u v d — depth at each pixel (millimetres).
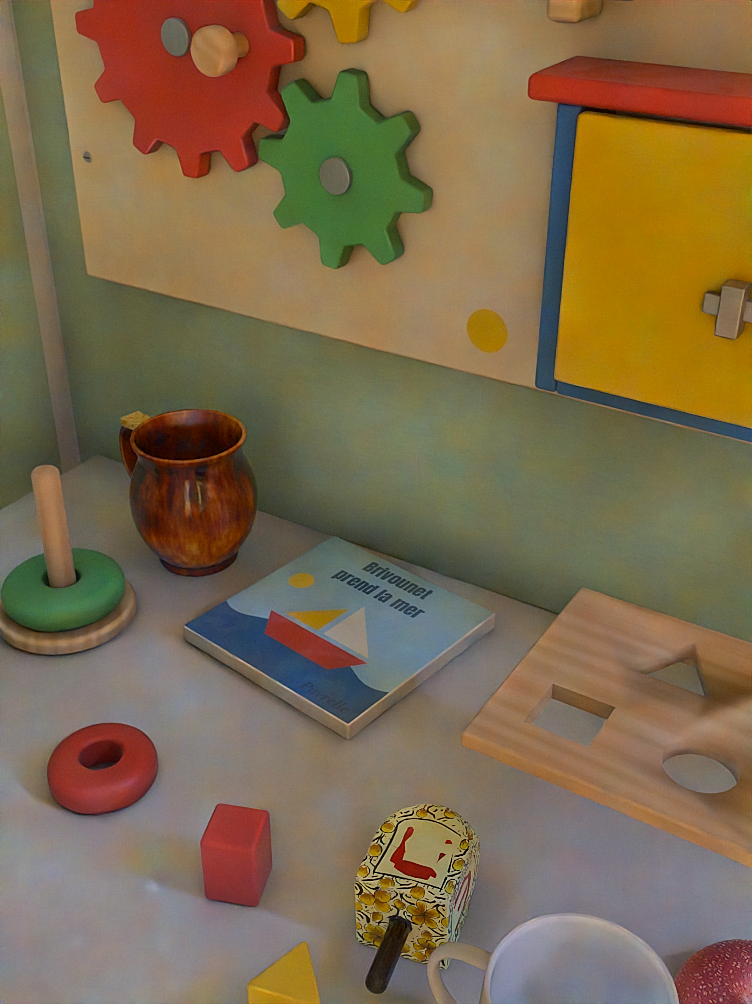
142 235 918
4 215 961
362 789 721
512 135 716
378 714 774
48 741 758
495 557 889
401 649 816
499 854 677
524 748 579
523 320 768
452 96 726
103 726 737
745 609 792
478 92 715
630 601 839
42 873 666
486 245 758
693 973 582
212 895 645
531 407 812
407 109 746
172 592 899
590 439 798
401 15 721
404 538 931
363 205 776
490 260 761
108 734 731
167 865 670
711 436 749
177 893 653
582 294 663
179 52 798
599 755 575
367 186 768
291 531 973
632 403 690
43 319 1029
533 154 714
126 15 813
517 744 582
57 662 826
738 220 599
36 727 769
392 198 762
